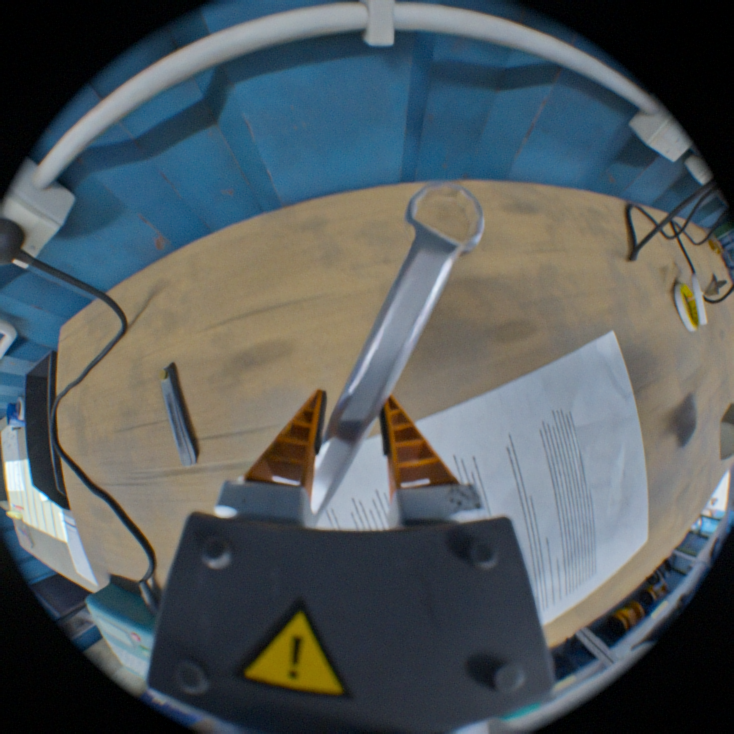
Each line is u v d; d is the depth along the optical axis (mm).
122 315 189
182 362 204
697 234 224
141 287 222
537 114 130
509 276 206
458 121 176
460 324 200
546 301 201
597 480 169
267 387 197
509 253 210
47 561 273
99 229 144
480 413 187
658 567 609
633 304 198
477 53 94
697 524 721
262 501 61
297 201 229
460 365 194
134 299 220
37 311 169
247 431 192
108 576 161
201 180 185
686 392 174
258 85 96
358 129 157
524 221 217
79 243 141
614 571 145
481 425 185
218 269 218
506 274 206
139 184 140
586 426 179
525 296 202
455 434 185
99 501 181
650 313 195
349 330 202
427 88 136
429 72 118
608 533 157
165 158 140
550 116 128
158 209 177
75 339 219
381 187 227
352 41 76
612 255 209
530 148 176
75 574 277
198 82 86
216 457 189
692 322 176
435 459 80
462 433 185
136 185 138
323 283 210
